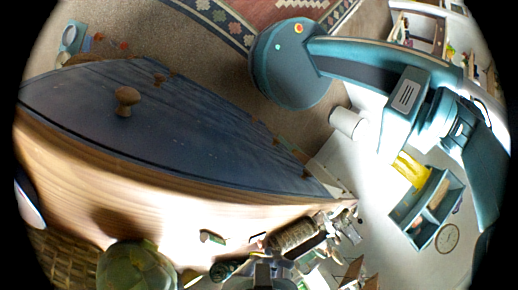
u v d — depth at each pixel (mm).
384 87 352
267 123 1039
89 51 230
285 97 681
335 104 1262
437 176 515
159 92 249
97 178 51
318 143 1507
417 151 773
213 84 711
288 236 235
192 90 471
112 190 62
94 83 99
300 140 1328
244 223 167
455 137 74
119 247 65
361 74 410
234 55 662
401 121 197
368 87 432
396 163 866
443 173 427
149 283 57
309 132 1321
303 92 710
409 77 190
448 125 84
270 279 75
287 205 195
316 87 727
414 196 694
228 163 210
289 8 575
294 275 525
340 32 792
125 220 79
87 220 55
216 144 237
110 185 59
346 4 626
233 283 87
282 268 128
